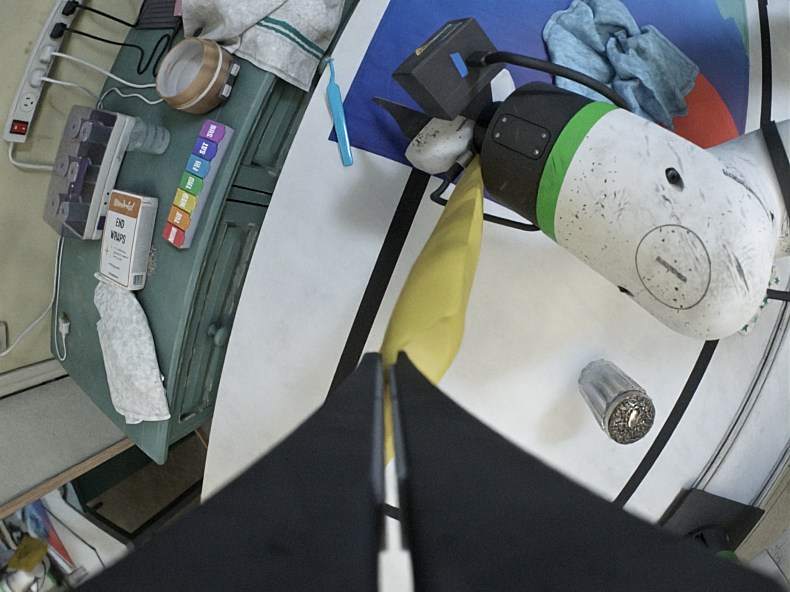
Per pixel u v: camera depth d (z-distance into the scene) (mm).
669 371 408
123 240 484
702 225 130
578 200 182
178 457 941
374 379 78
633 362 419
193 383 655
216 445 584
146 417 548
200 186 455
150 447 586
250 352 538
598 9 331
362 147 461
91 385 614
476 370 467
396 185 459
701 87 338
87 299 581
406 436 51
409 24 422
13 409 537
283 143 604
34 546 398
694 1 305
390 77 440
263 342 531
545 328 441
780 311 345
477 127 256
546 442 458
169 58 398
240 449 572
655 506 429
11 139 362
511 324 450
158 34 475
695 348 394
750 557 583
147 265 521
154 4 467
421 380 75
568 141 180
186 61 432
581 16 345
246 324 533
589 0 342
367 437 51
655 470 425
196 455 1005
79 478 617
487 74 224
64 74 421
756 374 366
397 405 64
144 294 534
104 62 495
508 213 434
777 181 147
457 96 225
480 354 464
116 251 490
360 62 446
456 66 212
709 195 128
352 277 487
